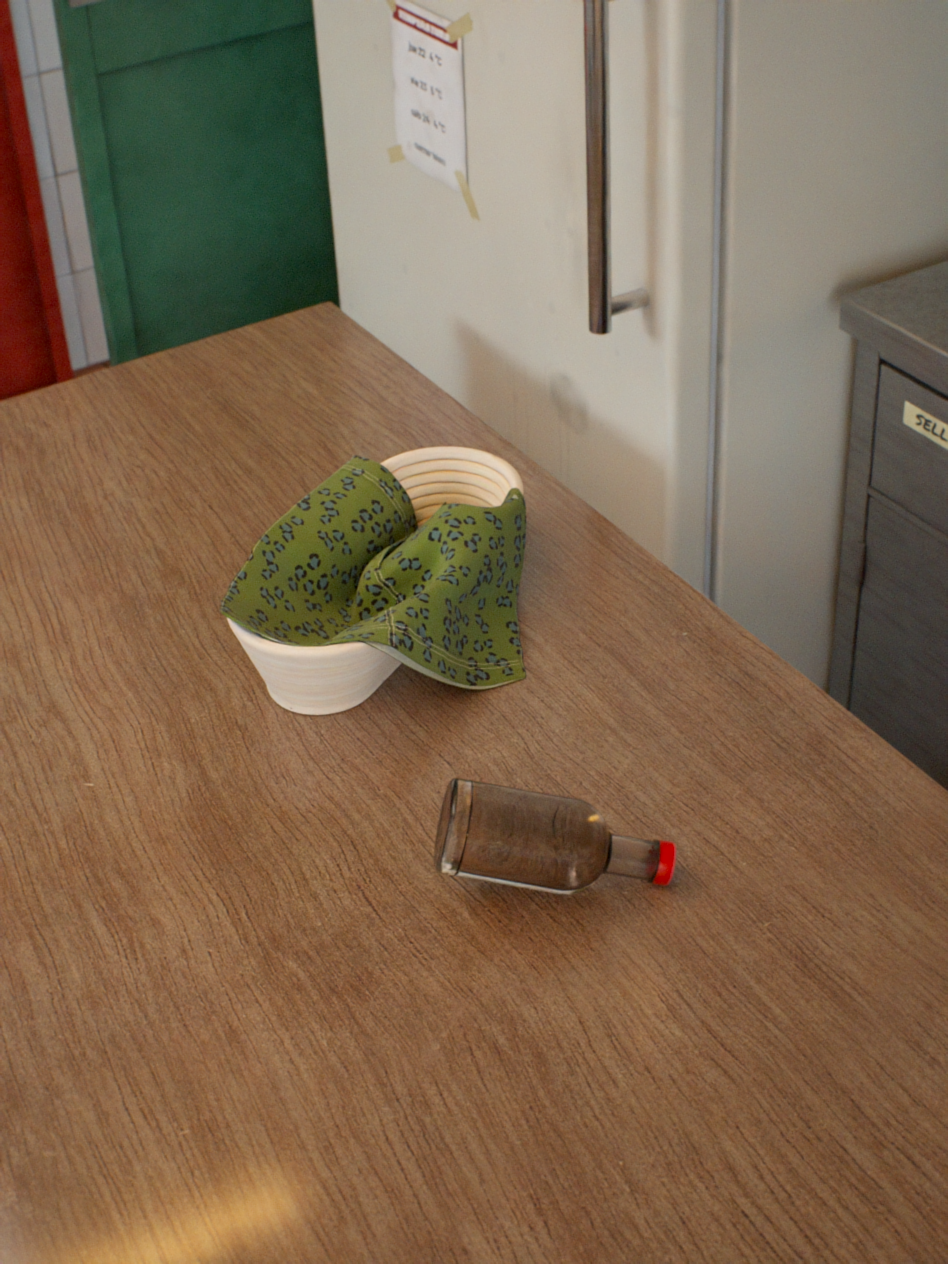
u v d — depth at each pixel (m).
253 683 1.408
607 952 1.163
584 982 1.142
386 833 1.263
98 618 1.488
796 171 1.638
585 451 1.875
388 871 1.232
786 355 1.752
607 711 1.362
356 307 2.239
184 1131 1.057
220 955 1.174
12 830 1.280
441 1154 1.037
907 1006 1.112
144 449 1.711
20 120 3.075
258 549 1.409
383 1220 1.000
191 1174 1.031
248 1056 1.103
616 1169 1.023
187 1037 1.117
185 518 1.607
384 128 2.003
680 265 1.621
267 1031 1.119
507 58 1.728
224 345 1.879
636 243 1.654
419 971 1.156
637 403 1.754
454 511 1.430
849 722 1.339
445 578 1.379
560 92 1.670
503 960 1.161
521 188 1.795
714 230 1.637
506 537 1.440
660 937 1.171
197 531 1.589
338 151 2.125
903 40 1.627
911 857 1.220
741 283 1.671
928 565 1.748
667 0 1.478
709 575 1.870
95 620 1.486
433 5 1.811
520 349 1.917
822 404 1.815
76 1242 0.993
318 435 1.716
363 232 2.145
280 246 2.405
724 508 1.814
